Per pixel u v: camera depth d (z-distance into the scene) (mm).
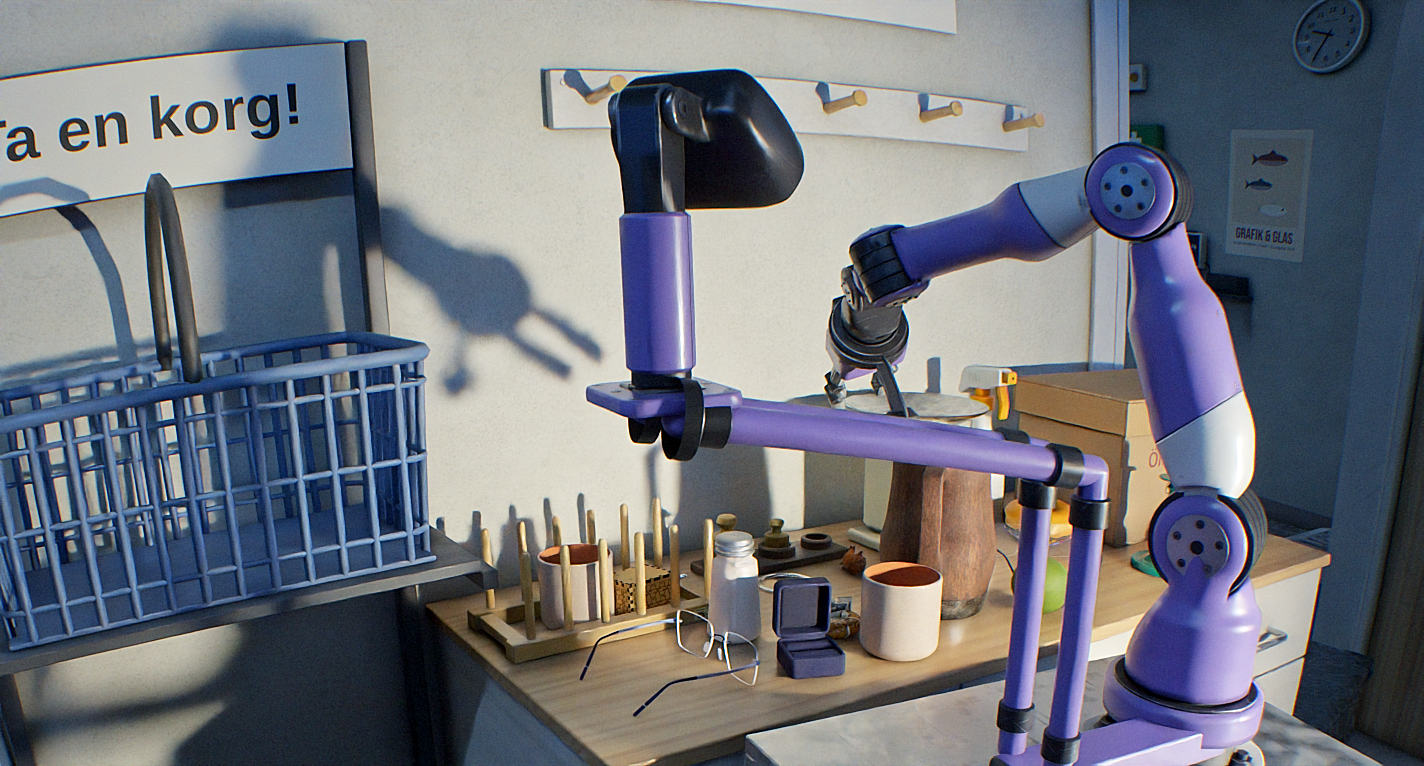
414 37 1038
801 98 1232
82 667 1138
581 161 1169
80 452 1057
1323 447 4109
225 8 946
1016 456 513
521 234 1174
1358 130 3530
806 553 1338
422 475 945
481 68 1081
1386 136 1964
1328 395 4015
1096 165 588
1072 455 518
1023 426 1450
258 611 885
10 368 994
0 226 937
